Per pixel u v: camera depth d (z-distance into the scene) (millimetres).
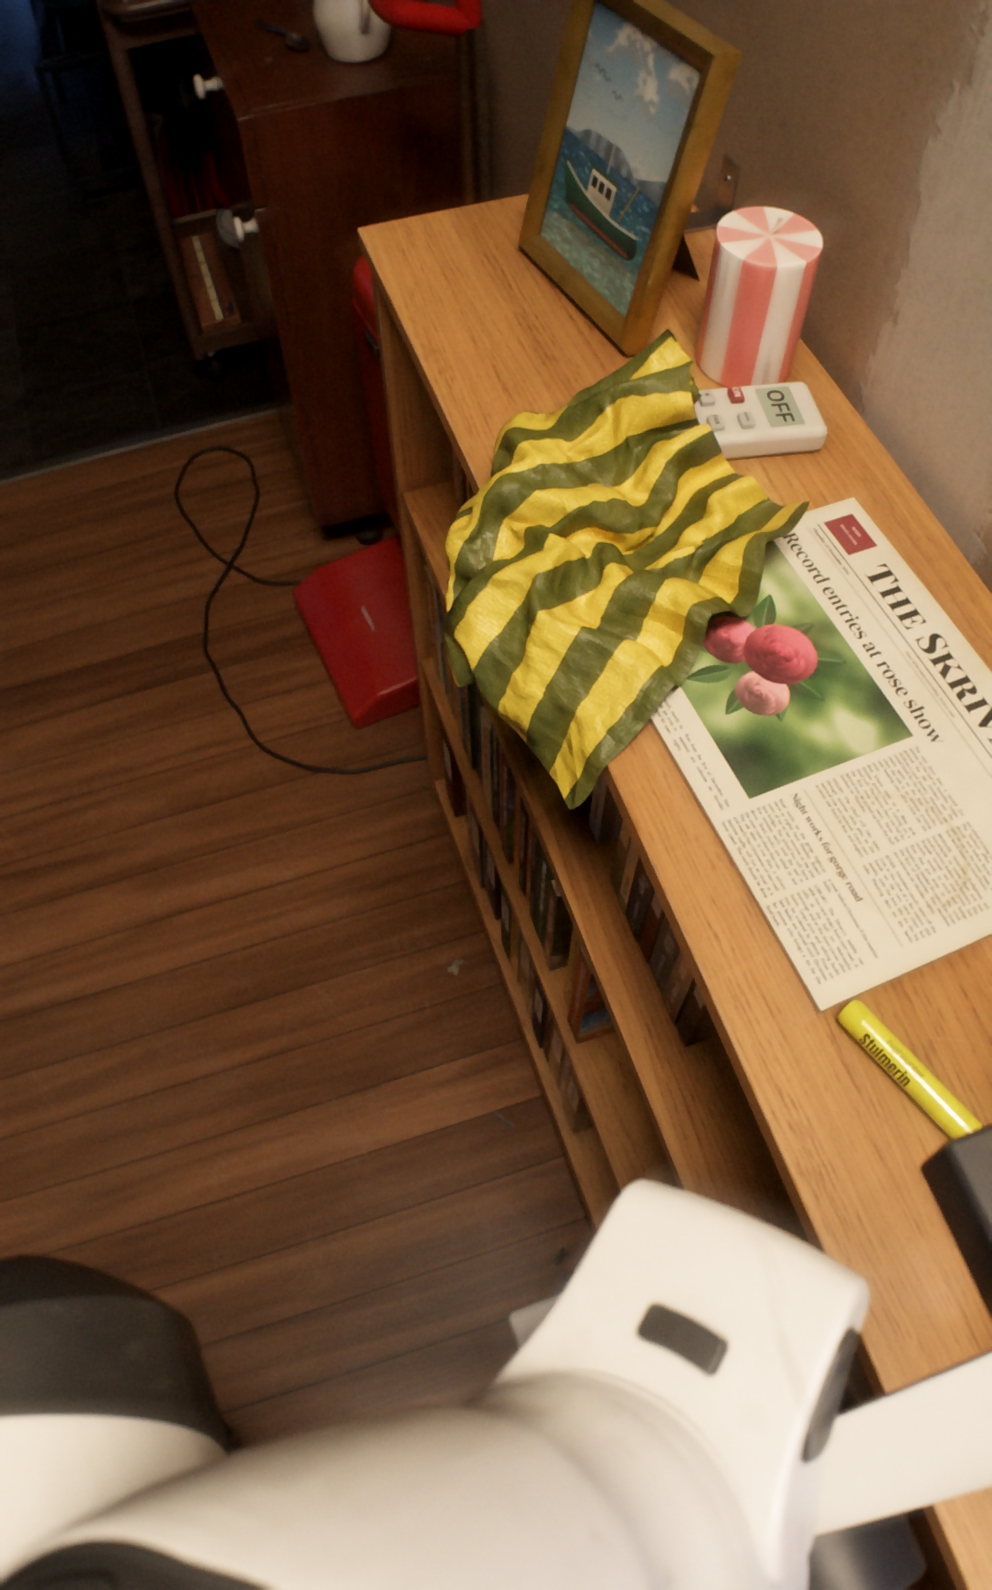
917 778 581
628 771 593
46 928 1578
